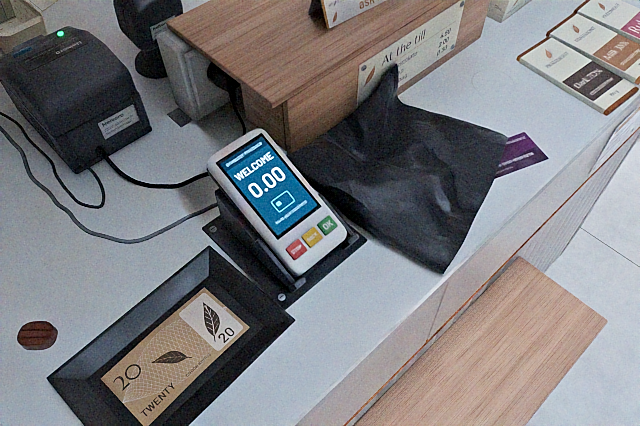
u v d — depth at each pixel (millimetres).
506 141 704
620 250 1669
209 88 721
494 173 687
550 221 993
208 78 722
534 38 869
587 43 845
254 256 626
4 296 603
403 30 695
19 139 743
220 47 650
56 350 565
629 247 1675
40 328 565
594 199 1291
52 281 613
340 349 565
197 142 739
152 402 528
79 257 632
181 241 644
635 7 901
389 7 696
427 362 826
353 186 625
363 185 624
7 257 632
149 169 711
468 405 788
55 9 921
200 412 512
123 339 564
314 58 637
